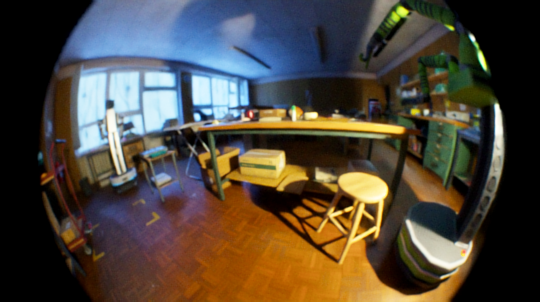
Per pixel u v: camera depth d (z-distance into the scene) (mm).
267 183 1216
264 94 7049
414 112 1734
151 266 477
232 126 939
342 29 2042
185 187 1579
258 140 2018
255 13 1711
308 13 1684
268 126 834
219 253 719
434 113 1098
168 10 994
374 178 670
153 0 605
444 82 882
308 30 2323
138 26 944
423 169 1412
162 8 878
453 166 660
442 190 790
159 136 3180
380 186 581
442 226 284
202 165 1591
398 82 2821
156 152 1232
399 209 860
